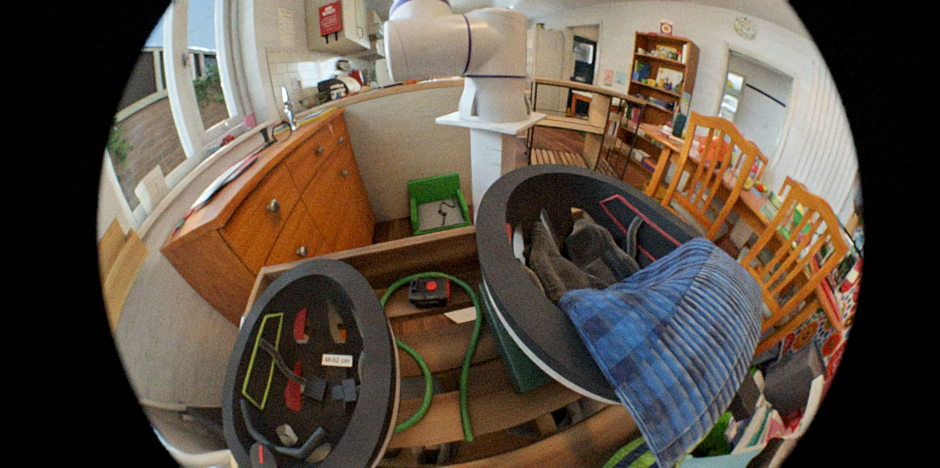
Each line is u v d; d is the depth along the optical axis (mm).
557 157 2127
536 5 2452
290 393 146
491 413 167
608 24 1874
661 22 1033
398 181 1329
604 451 116
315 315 186
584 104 4455
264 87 578
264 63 512
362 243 1059
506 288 110
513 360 176
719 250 86
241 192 256
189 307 192
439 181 1337
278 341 142
